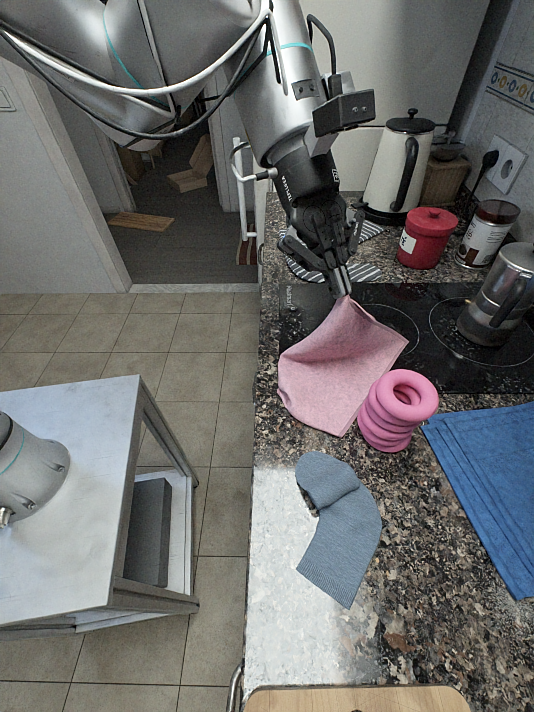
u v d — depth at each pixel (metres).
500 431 0.462
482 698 0.301
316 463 0.449
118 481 0.600
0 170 1.579
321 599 0.352
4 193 1.665
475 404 0.509
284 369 0.530
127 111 0.339
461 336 0.597
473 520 0.394
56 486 0.585
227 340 1.856
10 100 1.356
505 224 0.658
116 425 0.677
